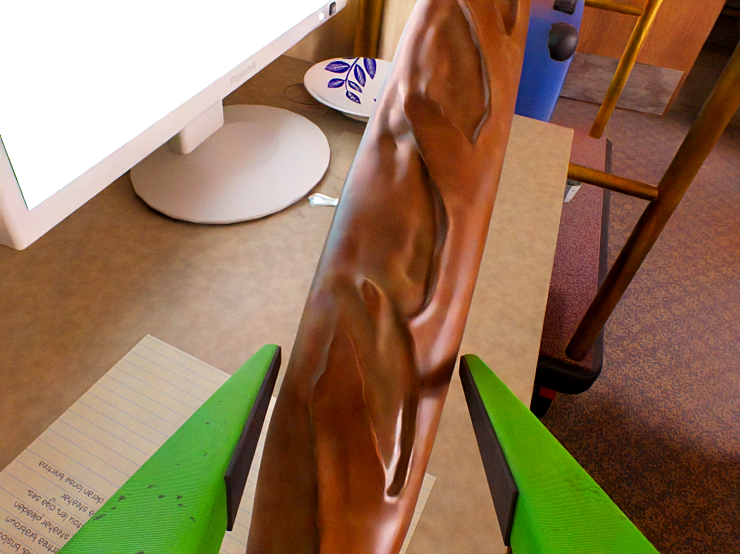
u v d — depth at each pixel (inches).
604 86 95.52
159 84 14.47
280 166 20.13
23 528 10.86
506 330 16.12
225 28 16.59
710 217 75.71
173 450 4.56
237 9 16.88
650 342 57.18
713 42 129.53
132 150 14.35
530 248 19.05
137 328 14.78
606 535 3.82
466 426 13.63
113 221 17.83
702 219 75.14
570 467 4.59
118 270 16.27
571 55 31.47
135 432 12.60
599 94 96.59
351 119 24.43
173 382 13.66
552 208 20.97
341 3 24.96
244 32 17.70
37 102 11.01
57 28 10.90
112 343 14.34
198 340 14.70
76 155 12.47
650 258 67.57
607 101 63.97
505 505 4.49
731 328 59.98
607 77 94.44
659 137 91.93
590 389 51.91
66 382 13.36
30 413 12.67
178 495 4.02
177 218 17.98
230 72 17.75
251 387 5.70
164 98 14.86
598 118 65.62
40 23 10.50
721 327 59.93
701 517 43.70
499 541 11.66
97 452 12.16
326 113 24.60
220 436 4.80
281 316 15.62
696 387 53.41
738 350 57.65
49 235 17.05
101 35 12.05
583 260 49.51
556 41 30.77
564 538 3.78
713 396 52.81
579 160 62.65
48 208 12.23
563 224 53.23
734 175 85.13
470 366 6.47
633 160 85.20
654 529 42.60
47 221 12.32
